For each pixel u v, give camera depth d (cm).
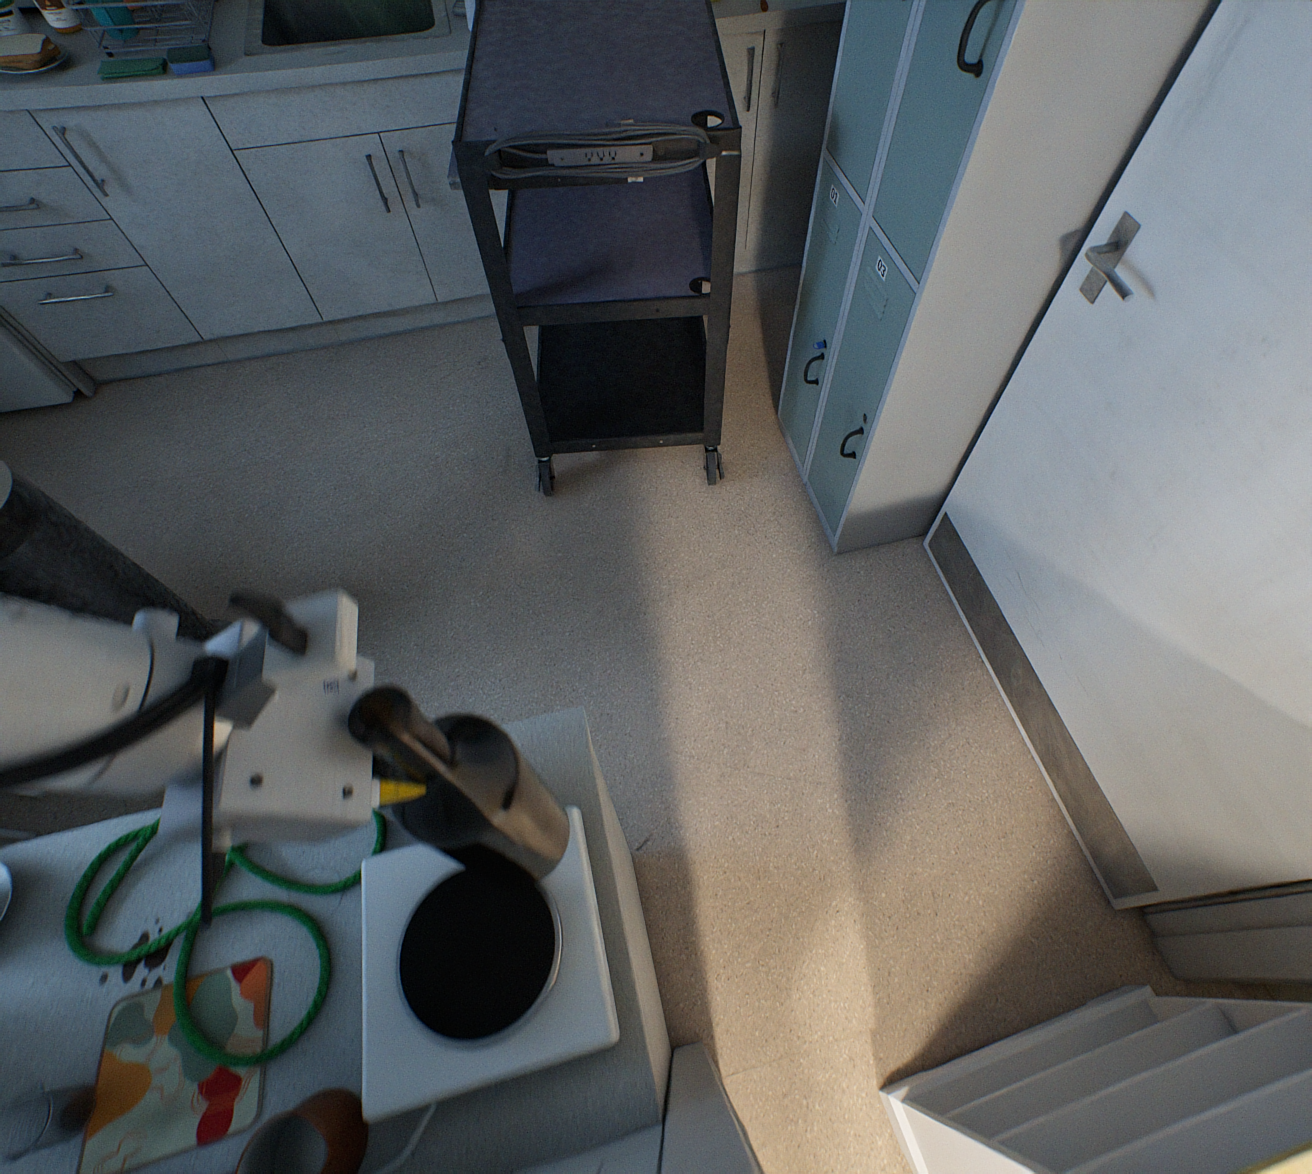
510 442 233.6
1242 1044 104.2
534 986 67.6
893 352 145.8
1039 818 169.1
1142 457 123.1
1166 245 110.3
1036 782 173.6
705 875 163.3
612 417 212.6
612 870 80.6
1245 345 101.6
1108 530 134.7
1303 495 98.3
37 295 215.3
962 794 172.3
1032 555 159.3
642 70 148.8
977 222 119.6
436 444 233.6
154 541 214.4
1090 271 125.1
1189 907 145.3
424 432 236.5
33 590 134.7
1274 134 93.1
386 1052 66.0
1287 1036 104.7
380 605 201.8
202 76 177.7
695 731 181.4
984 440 167.9
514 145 134.2
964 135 109.2
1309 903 118.4
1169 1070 102.5
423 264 235.6
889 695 185.9
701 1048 127.4
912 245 130.0
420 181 213.3
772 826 168.9
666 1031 141.6
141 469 229.4
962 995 150.4
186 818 33.9
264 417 241.0
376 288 238.6
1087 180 118.2
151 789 33.0
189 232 209.8
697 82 145.8
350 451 232.5
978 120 105.4
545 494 215.8
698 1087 79.3
